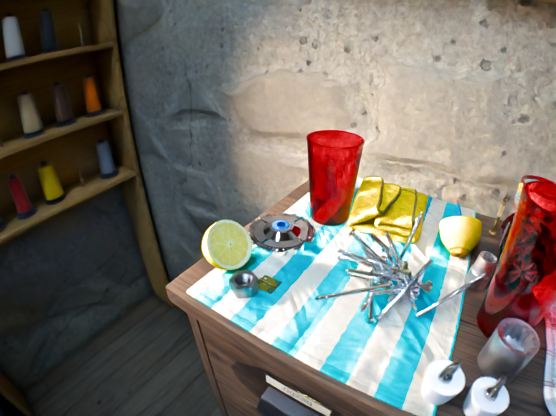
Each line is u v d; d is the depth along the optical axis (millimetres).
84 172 1125
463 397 231
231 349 376
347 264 400
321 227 474
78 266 1221
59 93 861
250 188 892
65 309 1199
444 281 364
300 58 629
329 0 535
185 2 723
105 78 1027
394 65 529
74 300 1234
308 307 338
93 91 964
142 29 859
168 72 877
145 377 1208
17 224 834
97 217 1251
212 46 743
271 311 334
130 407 1076
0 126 794
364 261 348
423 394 234
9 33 657
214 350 412
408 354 278
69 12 857
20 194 840
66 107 896
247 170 868
